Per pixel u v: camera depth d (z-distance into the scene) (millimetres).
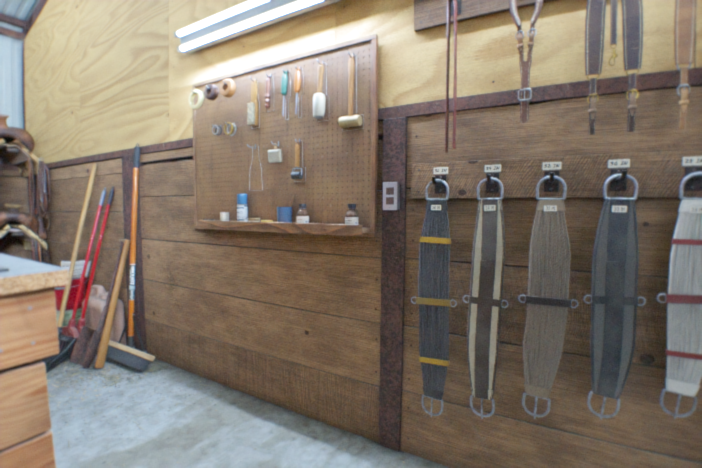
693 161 950
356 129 1472
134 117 2348
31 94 3242
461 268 1324
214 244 2038
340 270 1594
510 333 1250
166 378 2124
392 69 1409
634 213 991
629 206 996
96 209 2687
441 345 1313
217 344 2054
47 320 532
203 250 2062
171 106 2136
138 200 2370
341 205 1532
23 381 505
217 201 1927
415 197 1375
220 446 1514
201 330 2120
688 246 933
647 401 1055
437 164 1324
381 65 1432
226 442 1542
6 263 587
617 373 1034
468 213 1299
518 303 1231
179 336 2238
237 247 1918
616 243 1014
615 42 980
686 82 911
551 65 1132
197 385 2049
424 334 1344
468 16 1232
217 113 1886
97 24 2544
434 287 1312
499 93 1214
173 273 2225
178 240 2177
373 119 1424
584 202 1112
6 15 3144
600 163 1067
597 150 1084
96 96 2597
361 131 1461
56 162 3007
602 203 1088
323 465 1409
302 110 1604
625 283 1014
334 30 1532
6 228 2726
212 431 1619
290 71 1625
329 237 1611
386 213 1450
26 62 3277
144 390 1973
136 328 2294
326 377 1671
